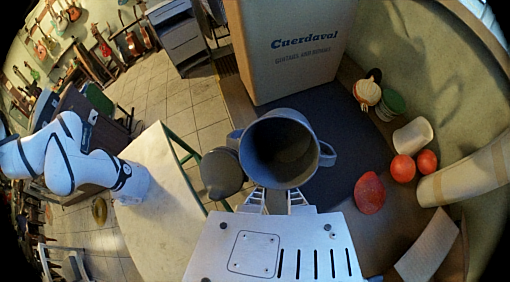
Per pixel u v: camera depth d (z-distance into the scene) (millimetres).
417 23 161
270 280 63
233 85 407
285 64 279
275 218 108
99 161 273
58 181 119
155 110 1424
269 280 63
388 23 240
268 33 209
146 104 1496
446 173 143
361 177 257
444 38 113
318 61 301
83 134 593
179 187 456
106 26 1385
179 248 359
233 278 64
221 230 99
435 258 74
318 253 76
